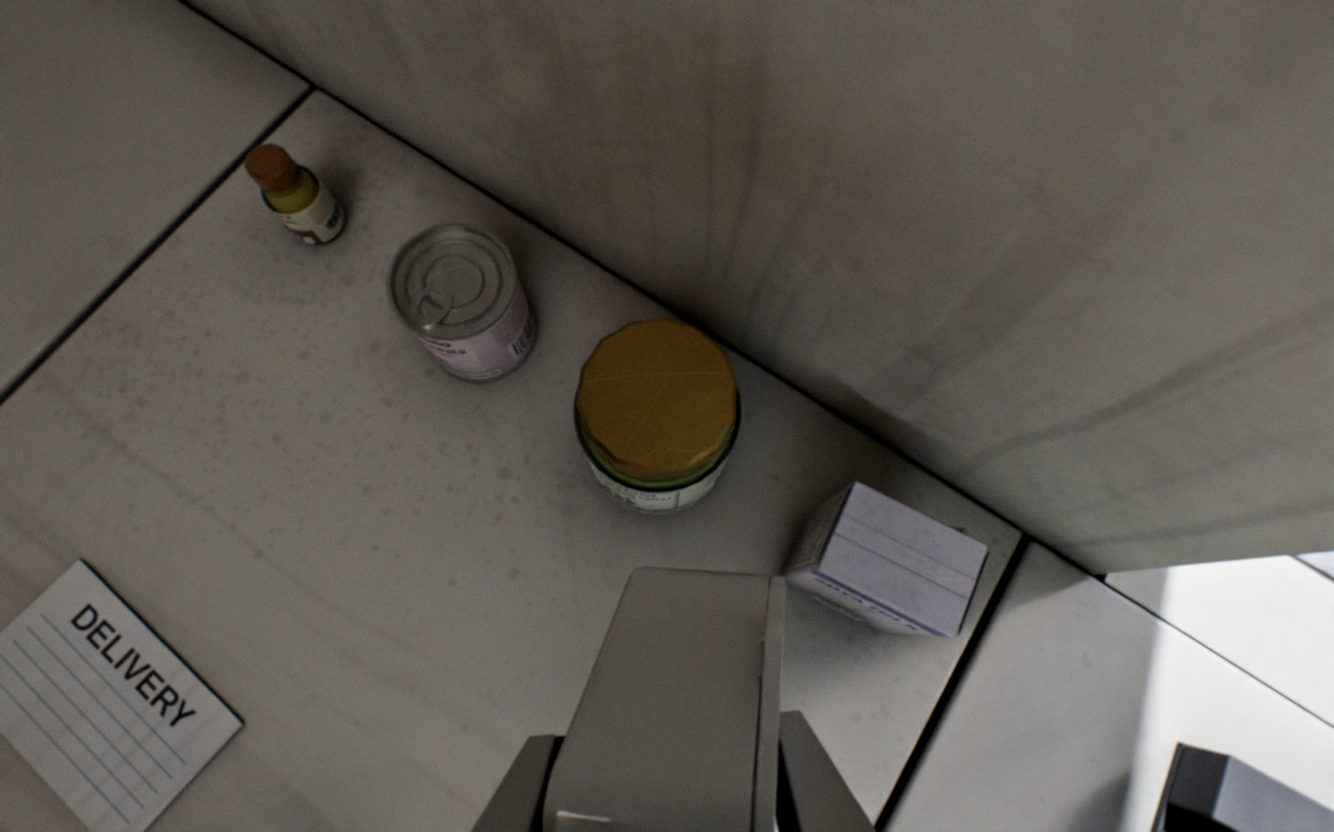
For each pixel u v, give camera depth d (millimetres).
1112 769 396
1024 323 271
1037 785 392
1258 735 404
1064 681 408
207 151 481
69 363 436
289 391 437
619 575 414
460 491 424
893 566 319
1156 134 179
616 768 110
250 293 453
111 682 386
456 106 401
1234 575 429
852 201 269
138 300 449
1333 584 430
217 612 400
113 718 381
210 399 433
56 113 484
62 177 471
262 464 424
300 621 400
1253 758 401
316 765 381
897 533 323
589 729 117
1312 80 150
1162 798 391
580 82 309
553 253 470
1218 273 202
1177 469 292
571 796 108
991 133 207
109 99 489
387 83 430
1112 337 249
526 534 419
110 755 376
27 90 488
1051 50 176
